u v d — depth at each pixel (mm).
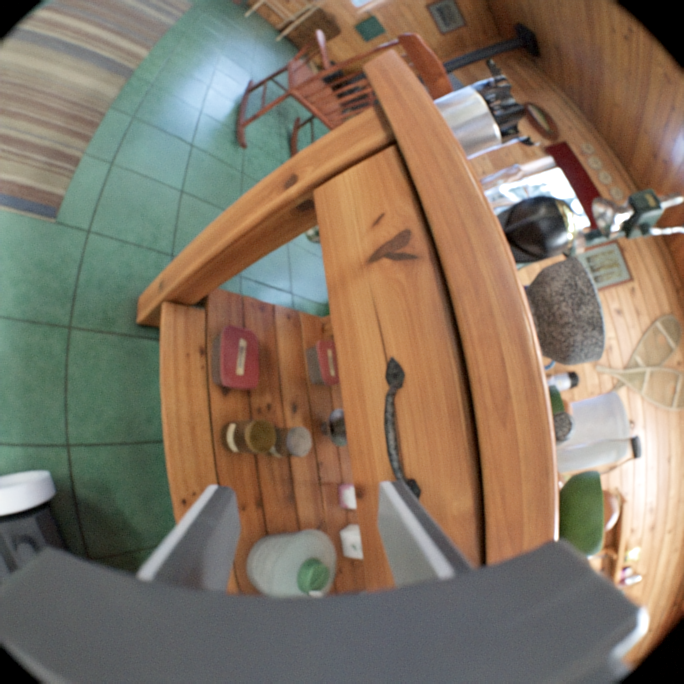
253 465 750
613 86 1012
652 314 1489
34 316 512
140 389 738
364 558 254
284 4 1995
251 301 899
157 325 807
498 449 172
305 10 2121
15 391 439
